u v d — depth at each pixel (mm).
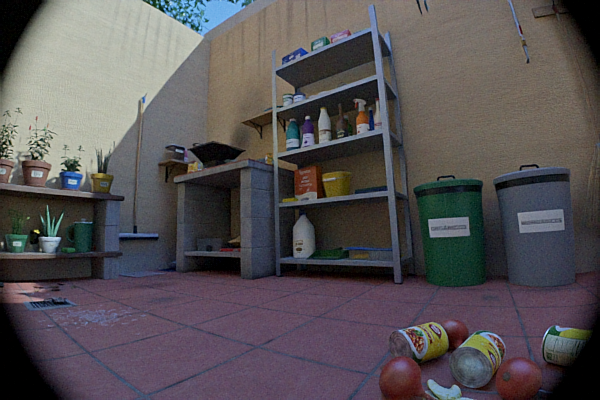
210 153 2333
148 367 557
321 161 2141
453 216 1303
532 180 1124
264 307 1084
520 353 527
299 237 1890
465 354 450
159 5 4657
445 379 474
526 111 1443
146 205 2395
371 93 1794
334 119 2145
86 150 2021
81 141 1994
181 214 2272
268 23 2688
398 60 1904
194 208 2346
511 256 1211
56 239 1626
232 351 660
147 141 2464
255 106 2651
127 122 2321
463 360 452
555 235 1064
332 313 969
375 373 526
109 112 2195
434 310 926
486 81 1576
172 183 2633
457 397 402
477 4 1627
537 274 1088
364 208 1933
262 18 2748
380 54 1624
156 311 1026
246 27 2872
